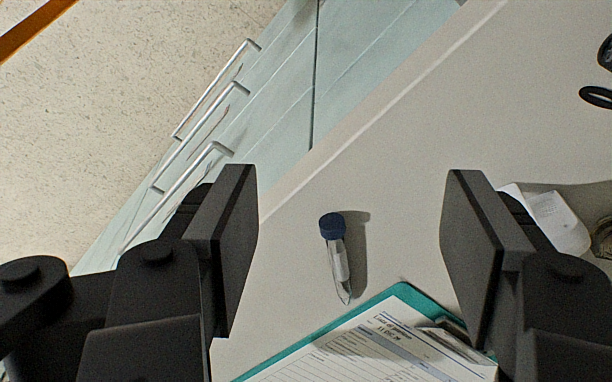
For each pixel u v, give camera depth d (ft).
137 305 0.204
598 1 0.895
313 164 1.219
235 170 0.345
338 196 1.238
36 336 0.215
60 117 4.589
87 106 4.498
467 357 1.649
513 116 1.064
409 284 1.461
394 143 1.122
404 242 1.344
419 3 1.432
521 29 0.935
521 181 1.186
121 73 4.260
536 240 0.283
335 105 1.542
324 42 2.050
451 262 0.342
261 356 1.773
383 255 1.383
